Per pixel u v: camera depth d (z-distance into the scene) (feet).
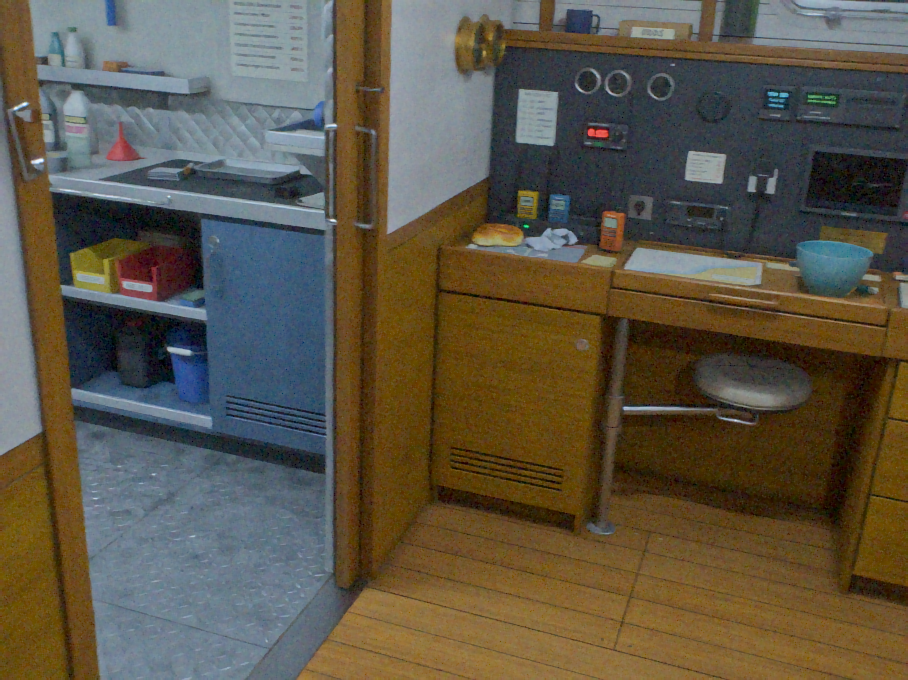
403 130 7.697
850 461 9.613
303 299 9.510
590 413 8.979
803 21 9.134
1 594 4.226
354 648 7.742
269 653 7.628
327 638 7.841
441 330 9.168
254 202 9.271
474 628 8.042
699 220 9.432
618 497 10.170
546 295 8.701
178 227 11.746
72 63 11.487
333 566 8.624
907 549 8.345
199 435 10.716
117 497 9.717
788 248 9.309
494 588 8.574
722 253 9.424
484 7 9.103
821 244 8.494
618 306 8.509
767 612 8.434
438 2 7.980
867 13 8.878
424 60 7.887
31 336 4.146
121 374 11.414
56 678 4.673
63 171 10.337
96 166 10.698
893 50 8.982
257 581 8.506
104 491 9.814
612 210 9.759
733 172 9.254
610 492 9.438
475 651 7.773
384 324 7.873
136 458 10.483
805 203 9.069
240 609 8.131
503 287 8.816
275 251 9.442
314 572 8.667
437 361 9.289
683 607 8.443
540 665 7.652
